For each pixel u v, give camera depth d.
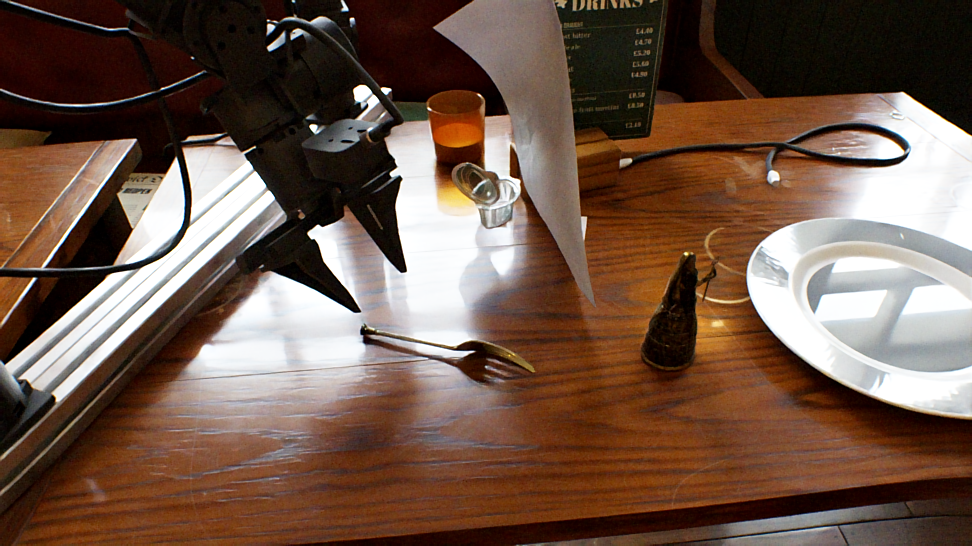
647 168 0.809
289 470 0.477
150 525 0.443
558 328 0.587
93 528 0.442
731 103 0.950
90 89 1.426
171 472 0.478
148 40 1.358
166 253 0.504
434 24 1.385
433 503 0.452
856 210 0.722
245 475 0.475
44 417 0.471
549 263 0.663
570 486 0.459
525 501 0.451
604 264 0.659
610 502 0.448
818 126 0.886
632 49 0.774
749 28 1.550
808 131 0.859
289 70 0.465
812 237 0.654
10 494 0.454
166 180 0.823
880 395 0.487
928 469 0.458
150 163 1.542
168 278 0.604
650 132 0.843
